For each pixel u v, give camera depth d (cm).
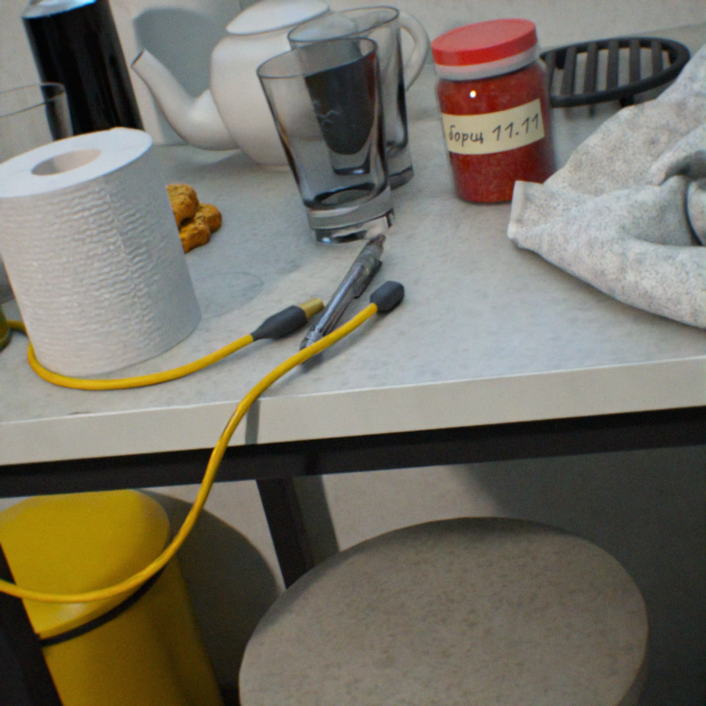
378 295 69.8
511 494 134.5
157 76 94.7
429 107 103.3
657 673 141.4
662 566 134.9
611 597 92.6
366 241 80.4
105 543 127.1
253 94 92.0
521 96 78.3
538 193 73.2
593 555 97.4
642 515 132.6
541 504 134.4
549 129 80.8
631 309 64.5
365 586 100.1
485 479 134.3
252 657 95.3
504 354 63.2
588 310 65.5
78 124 95.2
